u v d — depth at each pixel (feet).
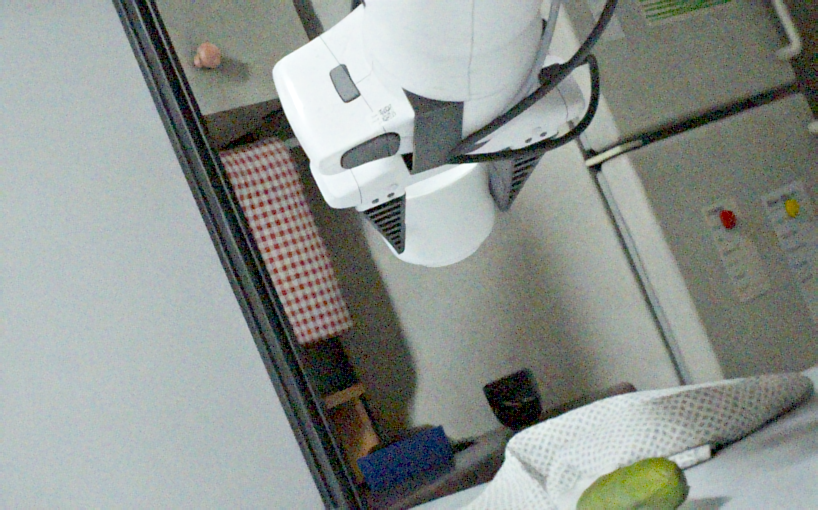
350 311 8.652
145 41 6.129
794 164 9.357
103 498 5.431
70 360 5.536
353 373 9.869
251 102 8.479
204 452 5.766
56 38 5.966
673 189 8.423
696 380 8.225
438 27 2.760
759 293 8.634
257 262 6.090
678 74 8.839
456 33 2.768
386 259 9.195
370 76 3.020
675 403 4.088
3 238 5.528
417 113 2.933
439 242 3.618
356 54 3.042
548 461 4.455
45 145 5.773
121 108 6.055
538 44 2.975
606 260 8.406
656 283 8.264
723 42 9.286
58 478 5.345
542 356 8.723
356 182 3.235
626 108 8.389
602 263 8.423
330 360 9.782
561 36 8.333
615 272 8.388
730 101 9.122
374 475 7.928
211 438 5.808
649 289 8.331
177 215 6.055
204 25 8.446
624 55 8.548
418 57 2.874
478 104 2.963
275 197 8.526
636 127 8.390
